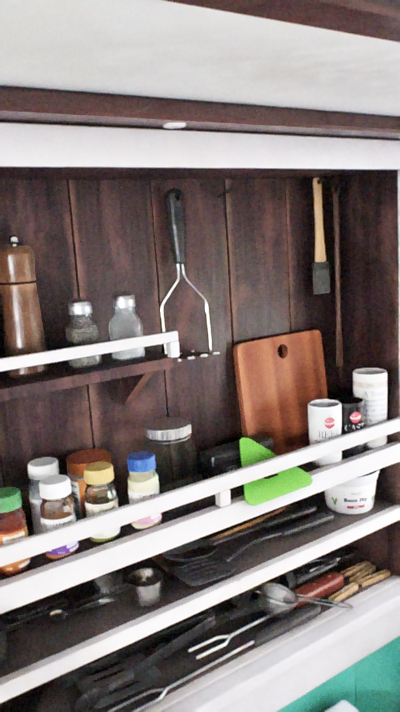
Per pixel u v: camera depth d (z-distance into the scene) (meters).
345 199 1.166
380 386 1.114
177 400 1.038
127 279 0.959
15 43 0.505
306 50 0.579
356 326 1.192
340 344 1.206
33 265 0.811
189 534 0.888
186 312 1.028
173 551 1.023
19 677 0.769
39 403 0.904
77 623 0.873
